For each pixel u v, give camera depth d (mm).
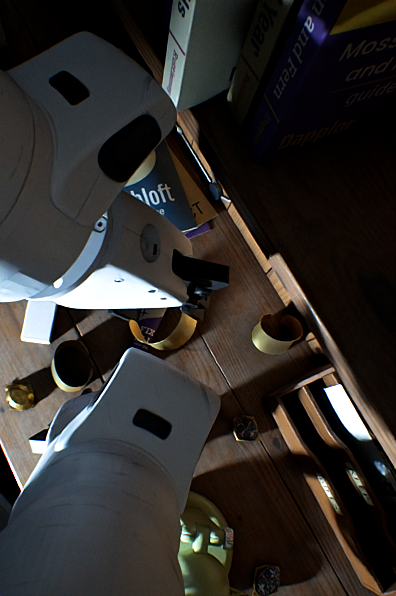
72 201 177
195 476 630
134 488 207
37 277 189
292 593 607
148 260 251
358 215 322
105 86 184
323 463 650
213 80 309
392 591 567
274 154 314
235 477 638
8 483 1358
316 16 216
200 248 729
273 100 274
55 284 243
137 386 244
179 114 341
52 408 626
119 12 354
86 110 179
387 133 348
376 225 322
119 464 217
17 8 805
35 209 165
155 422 242
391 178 336
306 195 320
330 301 299
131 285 249
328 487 584
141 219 236
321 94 264
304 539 629
